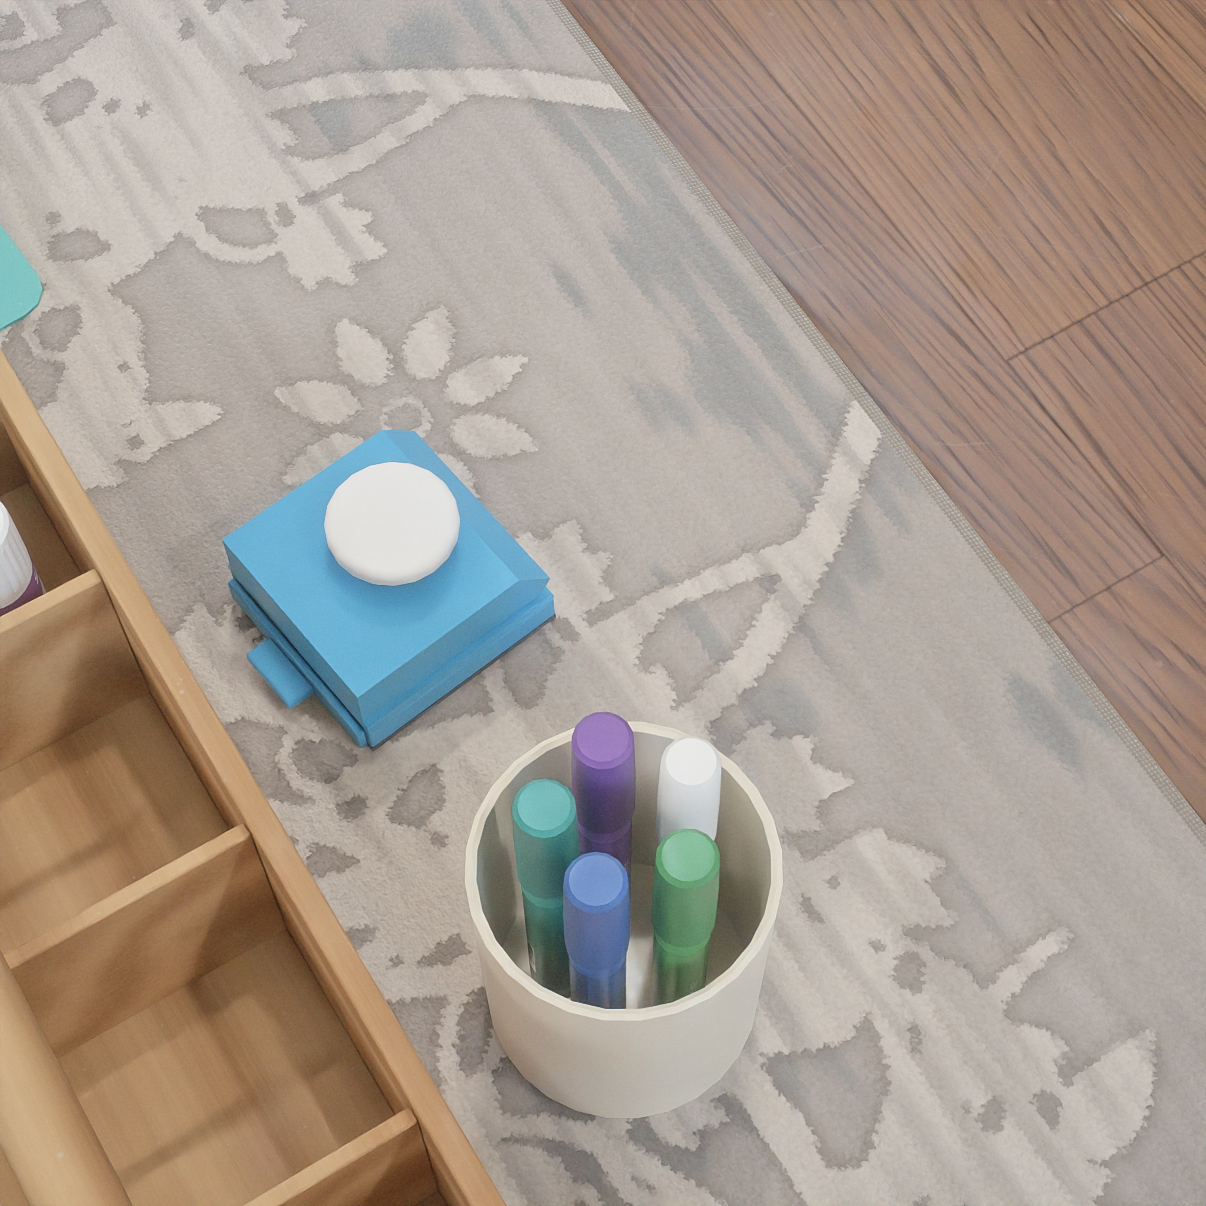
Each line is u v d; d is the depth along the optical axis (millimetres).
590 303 822
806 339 818
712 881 576
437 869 727
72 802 731
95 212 840
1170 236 843
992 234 844
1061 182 854
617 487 788
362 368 810
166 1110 687
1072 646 769
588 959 601
